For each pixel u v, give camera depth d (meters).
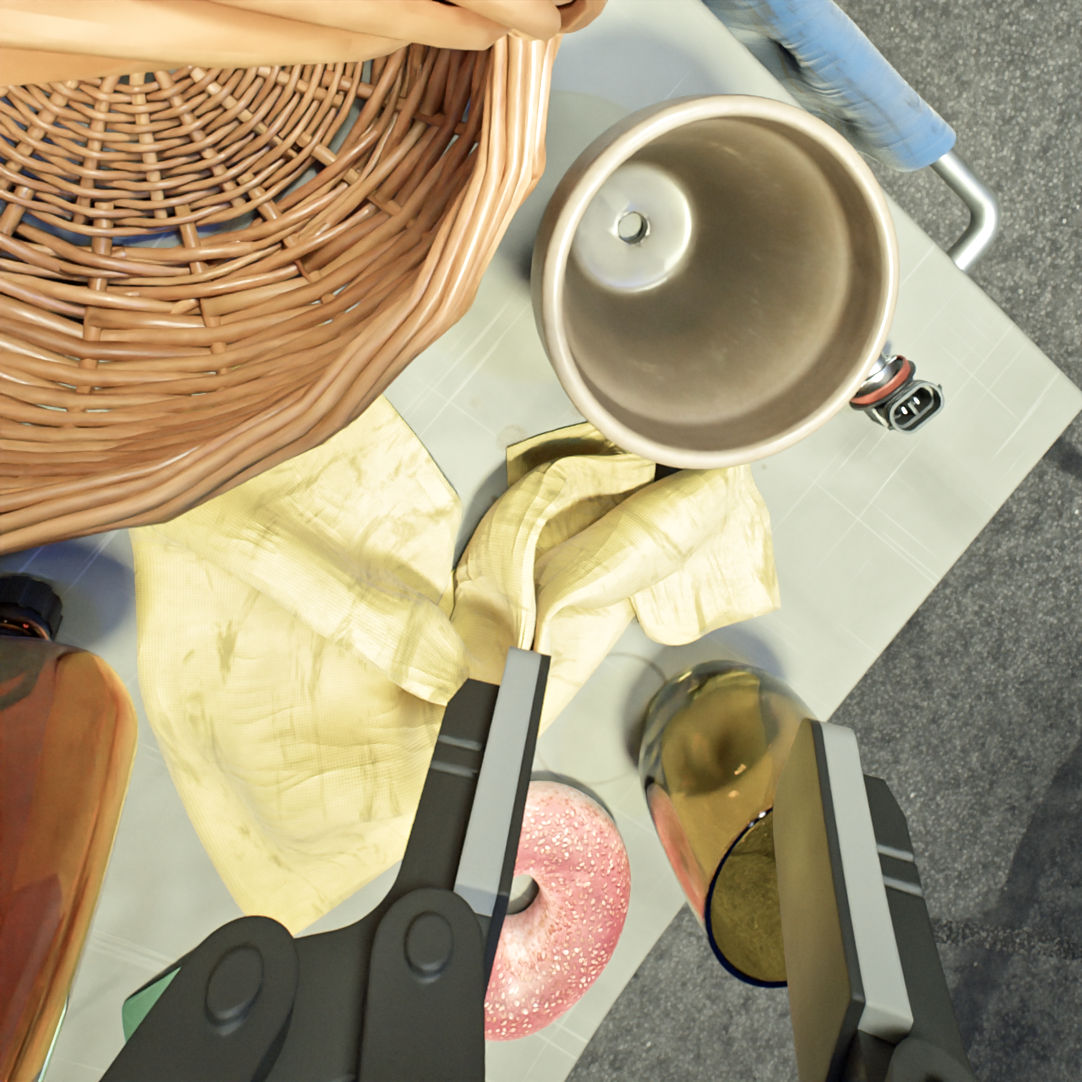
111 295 0.308
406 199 0.324
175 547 0.347
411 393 0.365
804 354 0.319
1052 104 1.485
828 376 0.308
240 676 0.357
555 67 0.355
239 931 0.107
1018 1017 1.840
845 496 0.433
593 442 0.388
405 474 0.368
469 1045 0.102
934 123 0.452
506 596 0.348
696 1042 1.648
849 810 0.134
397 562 0.370
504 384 0.375
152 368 0.302
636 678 0.420
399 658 0.333
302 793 0.351
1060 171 1.515
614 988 0.449
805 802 0.141
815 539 0.433
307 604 0.332
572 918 0.405
